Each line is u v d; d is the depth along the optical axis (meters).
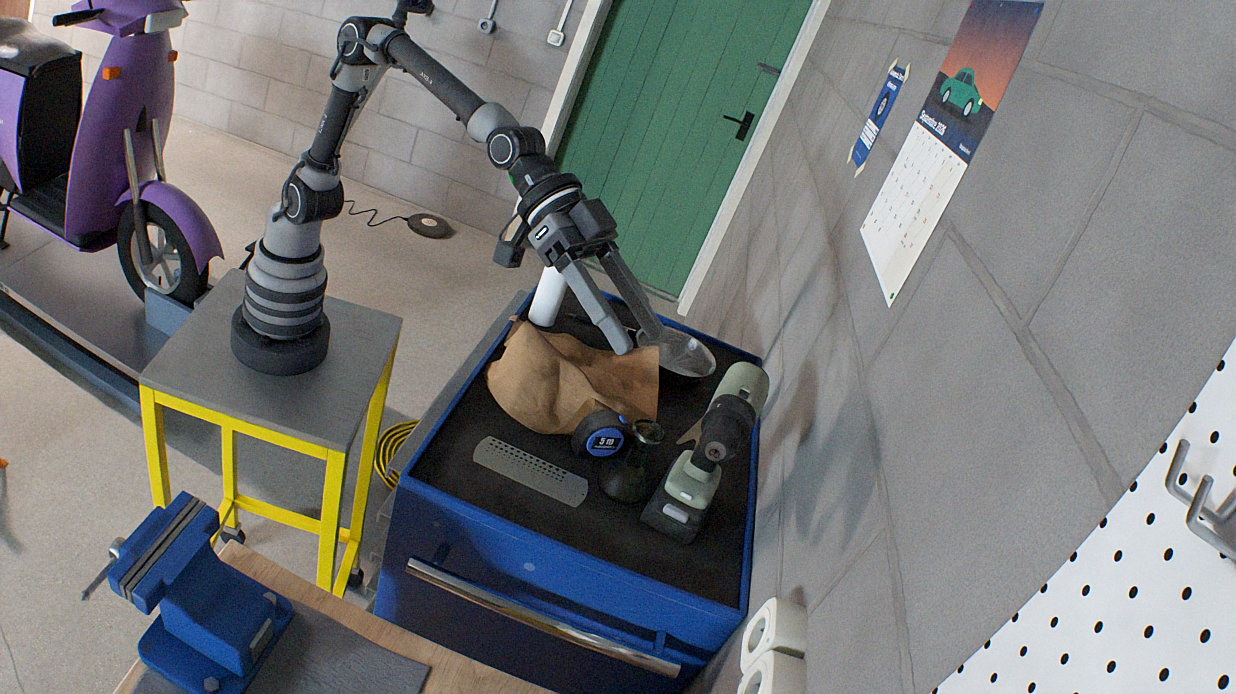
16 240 1.926
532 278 3.456
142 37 1.492
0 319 1.841
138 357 1.796
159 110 1.742
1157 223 0.348
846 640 0.566
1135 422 0.321
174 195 1.756
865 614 0.556
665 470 1.043
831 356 0.975
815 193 1.556
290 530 1.791
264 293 0.992
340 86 0.824
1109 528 0.285
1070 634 0.278
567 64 3.173
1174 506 0.243
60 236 1.708
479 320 2.991
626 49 3.248
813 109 2.093
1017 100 0.622
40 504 1.438
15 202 1.692
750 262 2.156
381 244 3.220
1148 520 0.258
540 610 0.836
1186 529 0.229
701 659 0.896
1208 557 0.208
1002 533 0.415
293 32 3.302
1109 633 0.251
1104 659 0.246
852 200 1.193
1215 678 0.174
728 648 0.855
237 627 0.598
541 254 0.684
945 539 0.486
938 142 0.835
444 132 3.458
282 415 0.998
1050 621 0.299
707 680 0.871
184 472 1.777
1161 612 0.223
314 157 0.902
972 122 0.733
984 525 0.442
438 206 3.666
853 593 0.597
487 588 0.835
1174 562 0.229
